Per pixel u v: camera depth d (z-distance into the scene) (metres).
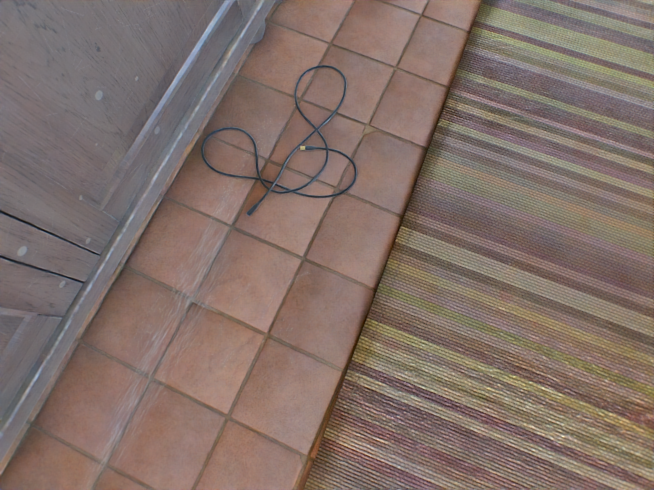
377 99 0.993
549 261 0.880
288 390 0.824
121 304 0.872
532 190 0.922
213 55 0.838
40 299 0.659
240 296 0.874
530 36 1.028
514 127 0.963
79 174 0.640
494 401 0.809
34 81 0.504
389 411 0.806
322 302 0.869
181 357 0.843
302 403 0.818
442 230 0.900
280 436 0.802
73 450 0.799
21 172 0.535
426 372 0.824
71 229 0.661
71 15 0.514
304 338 0.850
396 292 0.866
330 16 1.058
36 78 0.505
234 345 0.848
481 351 0.834
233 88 1.006
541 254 0.884
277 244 0.902
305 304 0.868
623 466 0.777
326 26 1.050
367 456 0.786
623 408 0.803
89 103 0.596
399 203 0.924
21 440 0.807
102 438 0.804
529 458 0.782
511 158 0.943
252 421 0.810
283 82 1.008
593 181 0.926
